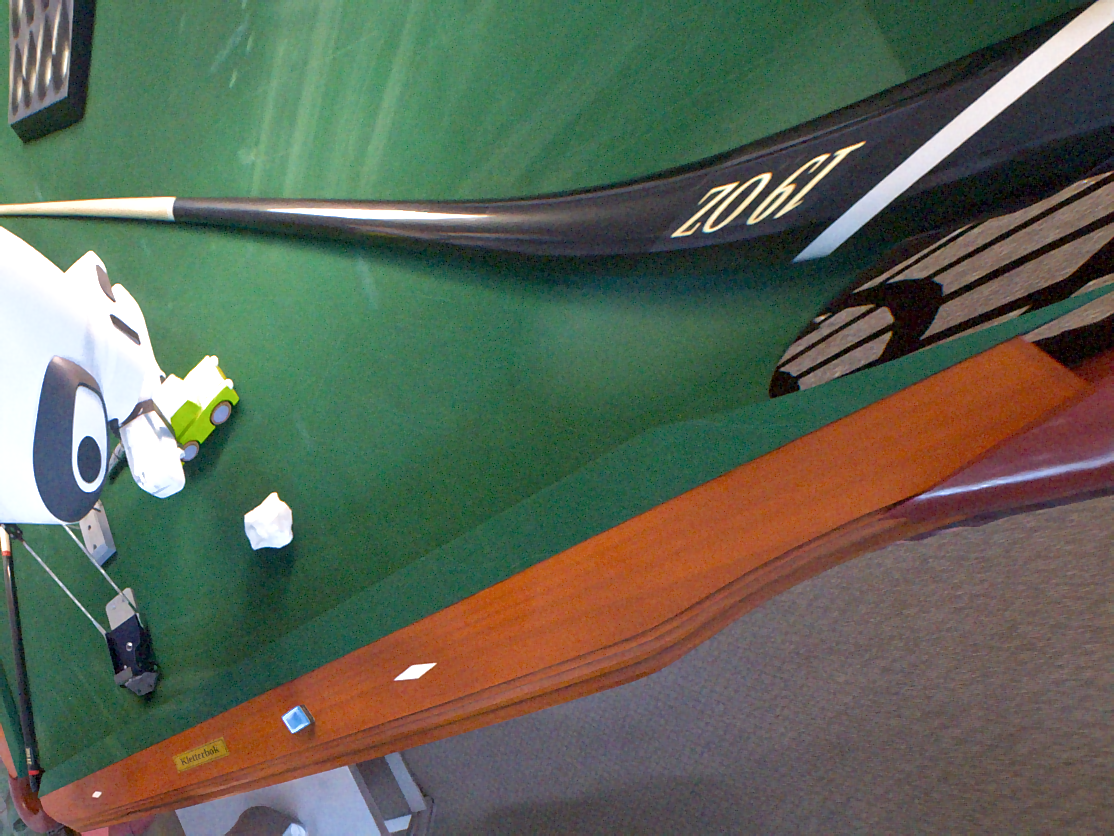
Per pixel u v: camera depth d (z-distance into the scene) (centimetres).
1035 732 44.2
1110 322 13.8
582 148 20.5
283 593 41.8
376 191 27.0
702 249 17.6
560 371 22.5
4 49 55.2
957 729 45.7
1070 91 14.4
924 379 14.7
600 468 20.2
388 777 102.3
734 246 17.2
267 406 38.4
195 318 41.6
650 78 19.3
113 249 47.6
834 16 17.1
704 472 17.4
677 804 61.1
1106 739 43.1
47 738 86.9
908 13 16.5
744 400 18.2
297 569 40.1
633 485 19.3
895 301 21.1
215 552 46.9
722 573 17.7
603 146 20.1
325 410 34.5
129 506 55.7
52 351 21.5
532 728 77.3
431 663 29.9
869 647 47.3
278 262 33.7
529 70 21.5
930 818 47.5
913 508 15.0
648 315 19.7
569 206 19.6
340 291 30.7
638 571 19.9
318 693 37.3
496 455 26.3
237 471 42.6
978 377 14.3
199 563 48.9
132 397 30.0
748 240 17.0
